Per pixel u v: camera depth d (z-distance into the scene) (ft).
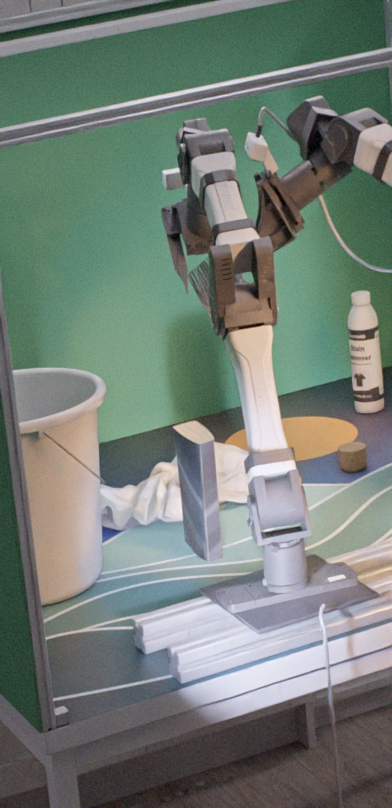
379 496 11.963
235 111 13.428
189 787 14.798
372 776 14.604
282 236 11.461
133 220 13.288
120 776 14.752
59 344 13.245
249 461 10.340
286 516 10.319
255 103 13.472
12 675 9.907
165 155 13.293
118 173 13.190
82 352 13.316
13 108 12.842
